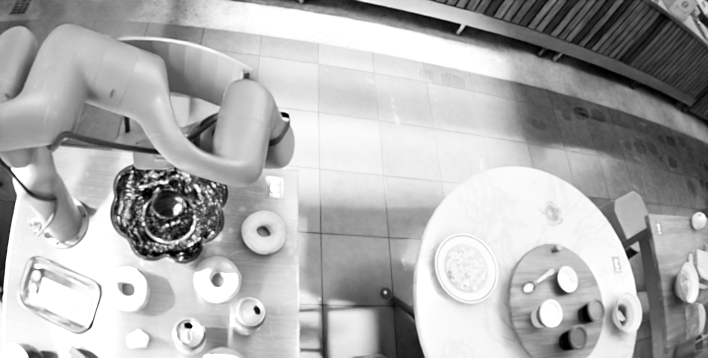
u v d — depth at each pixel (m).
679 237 1.565
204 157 0.554
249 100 0.605
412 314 1.839
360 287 1.901
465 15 2.566
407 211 2.127
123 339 0.891
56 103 0.426
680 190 2.926
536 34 2.692
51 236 0.921
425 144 2.330
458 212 1.284
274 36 2.371
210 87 1.294
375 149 2.229
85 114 1.874
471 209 1.301
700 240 1.621
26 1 2.033
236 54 2.250
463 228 1.265
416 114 2.402
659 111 3.292
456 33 2.791
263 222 1.078
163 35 2.181
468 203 1.307
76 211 0.916
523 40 2.745
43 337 0.823
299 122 2.175
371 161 2.192
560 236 1.356
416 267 1.179
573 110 2.839
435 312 1.131
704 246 1.617
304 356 1.709
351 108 2.298
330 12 2.569
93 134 1.847
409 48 2.615
